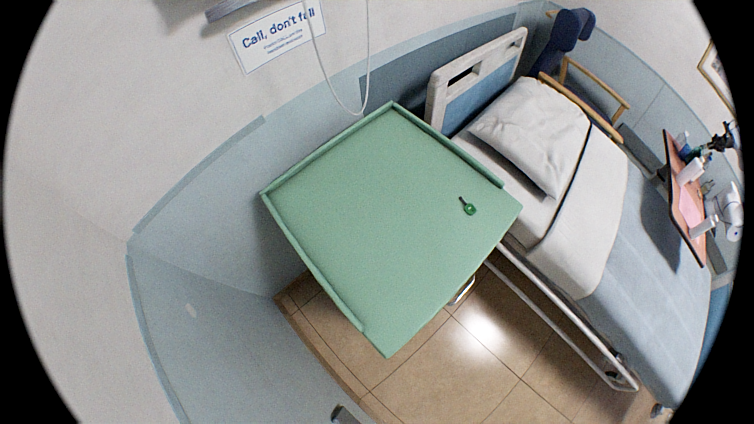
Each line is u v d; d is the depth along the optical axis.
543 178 0.684
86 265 0.207
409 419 0.866
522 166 0.735
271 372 0.587
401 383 0.977
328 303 1.220
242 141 0.507
